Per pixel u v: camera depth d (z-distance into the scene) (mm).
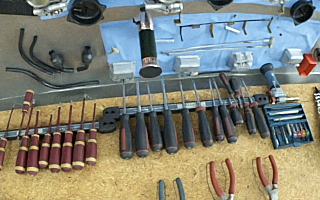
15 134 672
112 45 617
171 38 612
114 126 667
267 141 653
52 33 555
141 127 644
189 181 617
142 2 501
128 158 626
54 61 609
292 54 648
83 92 768
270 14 533
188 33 598
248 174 615
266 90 729
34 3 372
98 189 618
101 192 614
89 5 491
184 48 643
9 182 631
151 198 603
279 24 562
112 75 682
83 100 704
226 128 640
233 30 579
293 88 730
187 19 553
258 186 597
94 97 758
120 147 632
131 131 685
